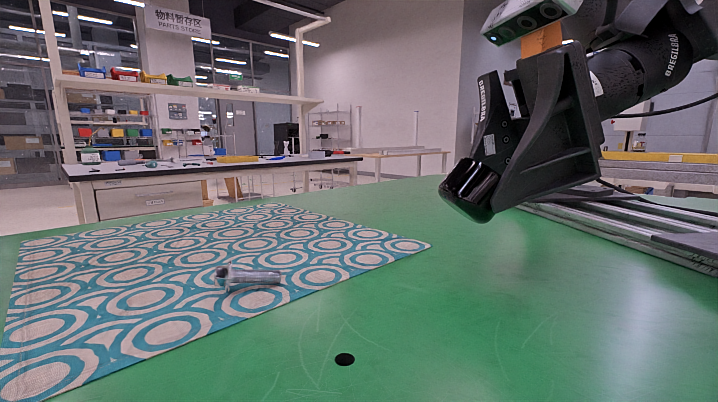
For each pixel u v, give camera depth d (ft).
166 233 1.382
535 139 0.797
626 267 1.020
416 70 20.908
